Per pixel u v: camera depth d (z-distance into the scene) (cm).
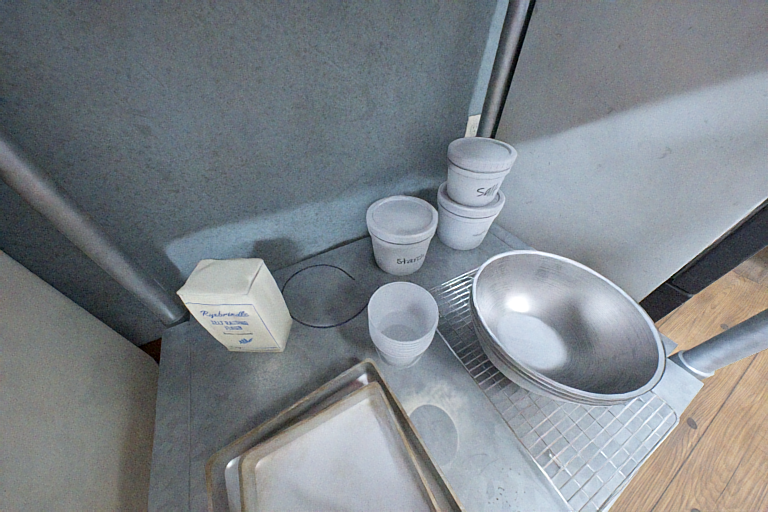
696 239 50.1
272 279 43.7
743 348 39.9
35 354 33.9
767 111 38.9
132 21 35.0
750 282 91.5
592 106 57.1
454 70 63.9
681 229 51.4
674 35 44.0
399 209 60.3
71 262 48.2
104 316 57.4
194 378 46.1
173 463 37.3
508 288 51.1
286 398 43.6
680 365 47.5
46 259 46.0
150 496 34.8
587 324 45.0
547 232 76.7
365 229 82.4
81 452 35.0
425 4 51.7
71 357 38.7
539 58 62.9
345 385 44.2
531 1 63.0
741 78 39.8
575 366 41.6
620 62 50.8
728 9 38.8
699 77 43.2
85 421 37.1
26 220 41.7
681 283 54.2
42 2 30.8
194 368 47.4
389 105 60.9
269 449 36.1
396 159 71.6
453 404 42.7
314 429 39.6
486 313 47.9
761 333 37.8
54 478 30.8
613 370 37.7
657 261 56.5
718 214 46.6
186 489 35.3
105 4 33.1
